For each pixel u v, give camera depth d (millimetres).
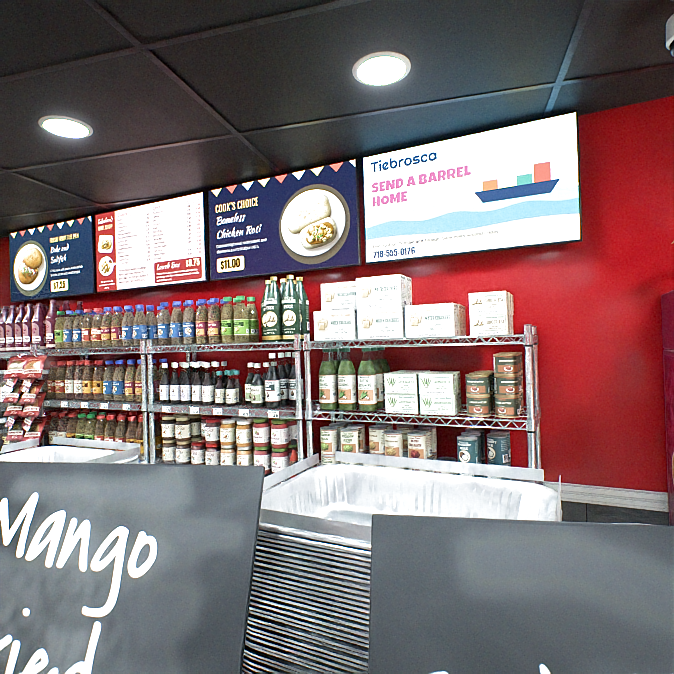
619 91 1692
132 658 296
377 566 227
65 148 2031
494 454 1781
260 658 365
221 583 307
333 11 1240
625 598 203
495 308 1696
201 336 2305
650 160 1768
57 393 2785
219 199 2549
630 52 1460
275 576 359
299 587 350
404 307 1883
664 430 1756
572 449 1891
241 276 2490
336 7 1216
